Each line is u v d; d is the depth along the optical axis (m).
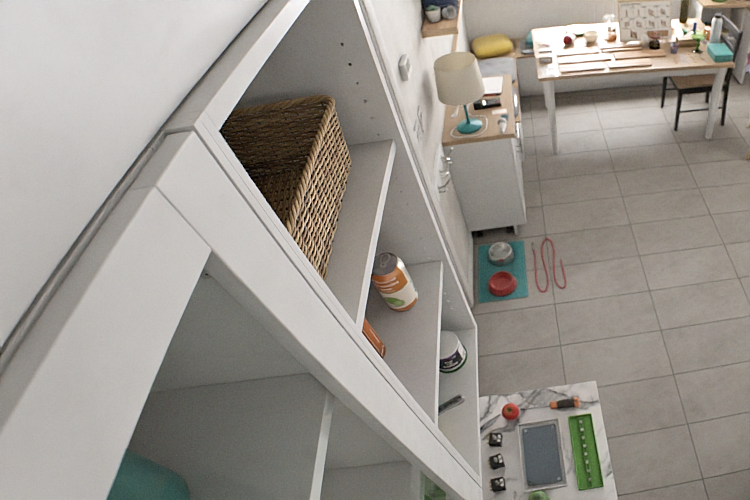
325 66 0.642
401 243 0.947
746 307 2.983
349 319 0.481
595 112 4.381
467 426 1.057
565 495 1.418
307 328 0.391
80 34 0.213
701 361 2.740
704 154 3.980
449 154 2.535
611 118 4.317
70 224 0.202
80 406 0.178
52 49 0.197
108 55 0.230
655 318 2.931
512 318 2.927
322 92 0.671
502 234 3.380
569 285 3.092
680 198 3.624
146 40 0.259
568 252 3.272
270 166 0.688
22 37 0.183
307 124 0.660
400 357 0.855
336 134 0.640
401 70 1.932
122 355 0.204
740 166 3.883
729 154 3.986
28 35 0.185
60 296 0.187
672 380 2.664
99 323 0.194
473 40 4.256
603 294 3.047
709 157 3.955
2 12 0.174
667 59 3.542
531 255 3.254
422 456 0.642
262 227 0.342
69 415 0.173
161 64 0.271
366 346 0.515
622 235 3.375
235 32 0.354
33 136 0.186
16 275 0.174
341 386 0.443
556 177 3.777
